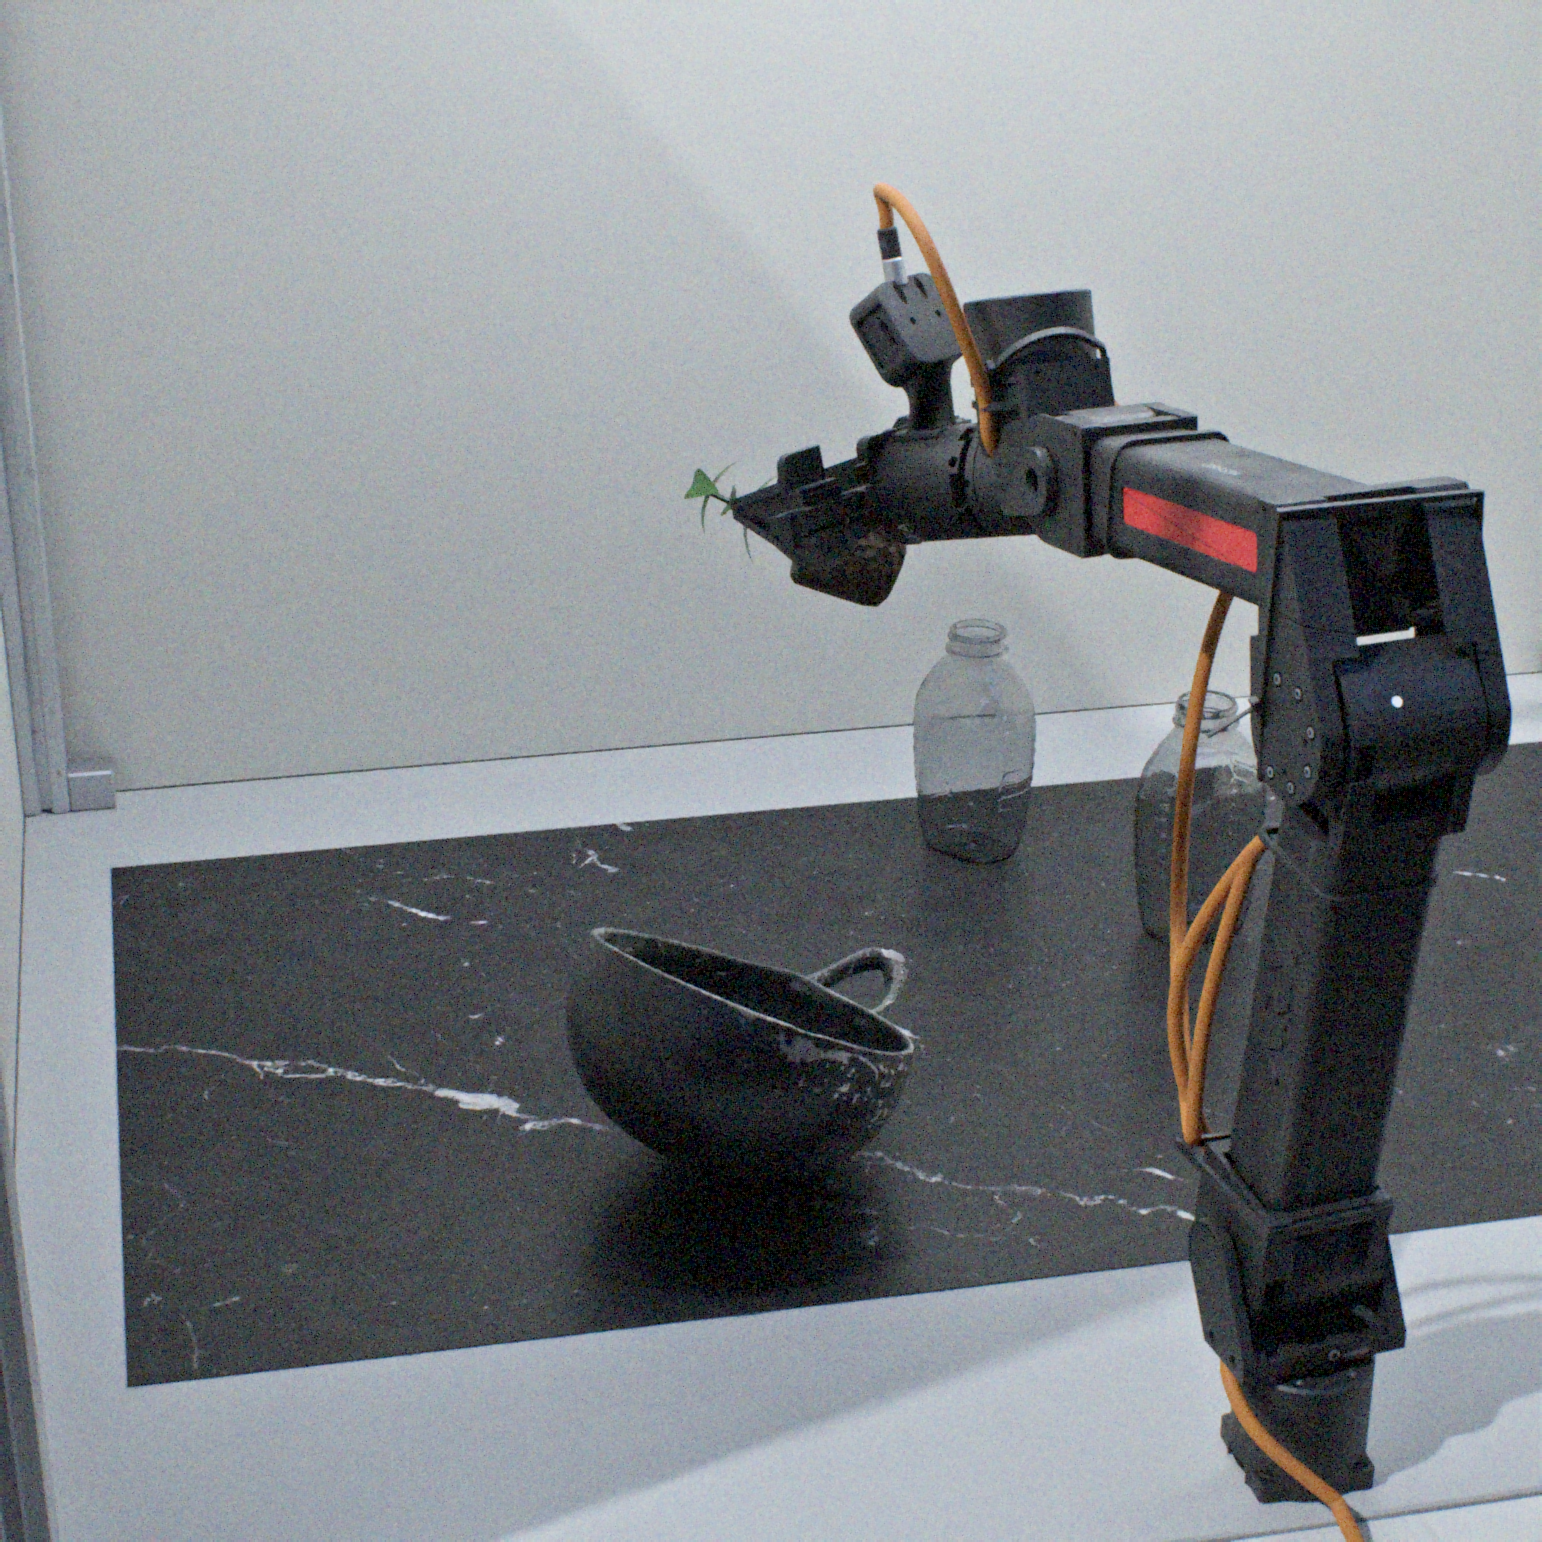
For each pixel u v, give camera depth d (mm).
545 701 2036
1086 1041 1683
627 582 2014
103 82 1811
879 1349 1412
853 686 2080
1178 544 1259
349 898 1848
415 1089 1633
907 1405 1371
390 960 1772
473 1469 1327
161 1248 1488
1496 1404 1370
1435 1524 1295
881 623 2065
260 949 1785
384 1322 1430
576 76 1871
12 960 1710
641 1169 1558
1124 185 1975
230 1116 1606
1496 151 2021
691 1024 1447
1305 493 1158
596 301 1931
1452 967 1765
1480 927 1812
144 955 1777
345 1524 1291
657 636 2034
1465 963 1769
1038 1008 1718
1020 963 1769
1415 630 1199
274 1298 1448
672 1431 1353
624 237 1918
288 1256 1482
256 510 1939
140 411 1897
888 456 1482
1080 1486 1316
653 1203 1527
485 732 2036
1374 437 2088
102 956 1778
